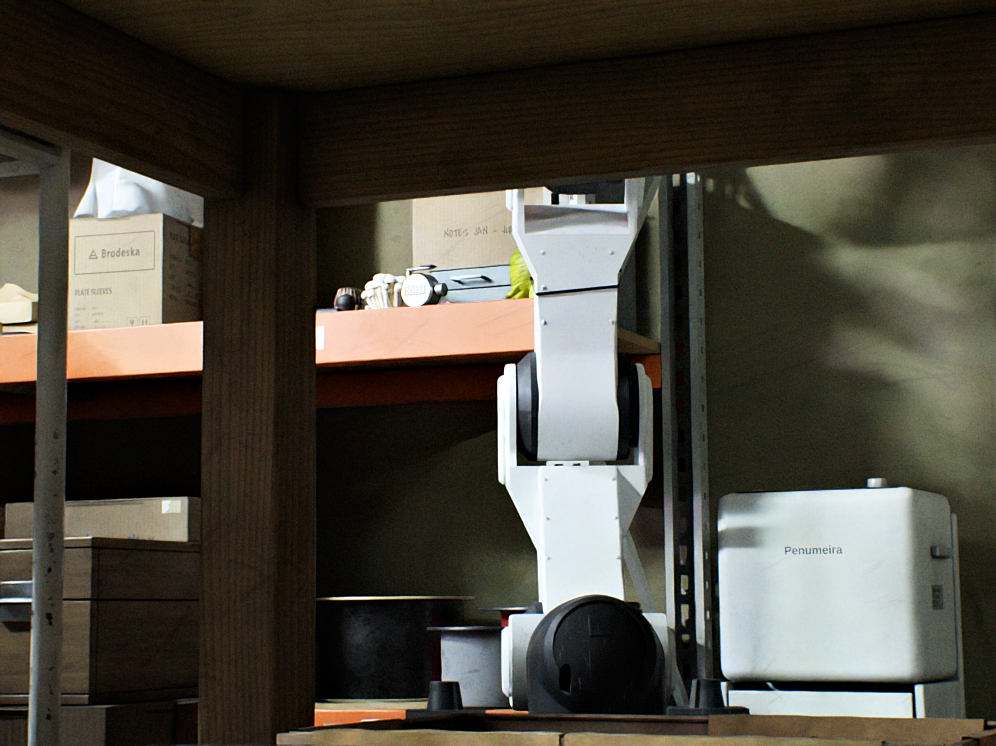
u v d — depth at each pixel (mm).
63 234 1747
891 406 3434
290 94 1676
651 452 2675
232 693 1610
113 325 3635
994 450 3363
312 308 1687
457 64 1594
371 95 1654
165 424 3959
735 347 3546
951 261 3422
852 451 3450
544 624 2285
